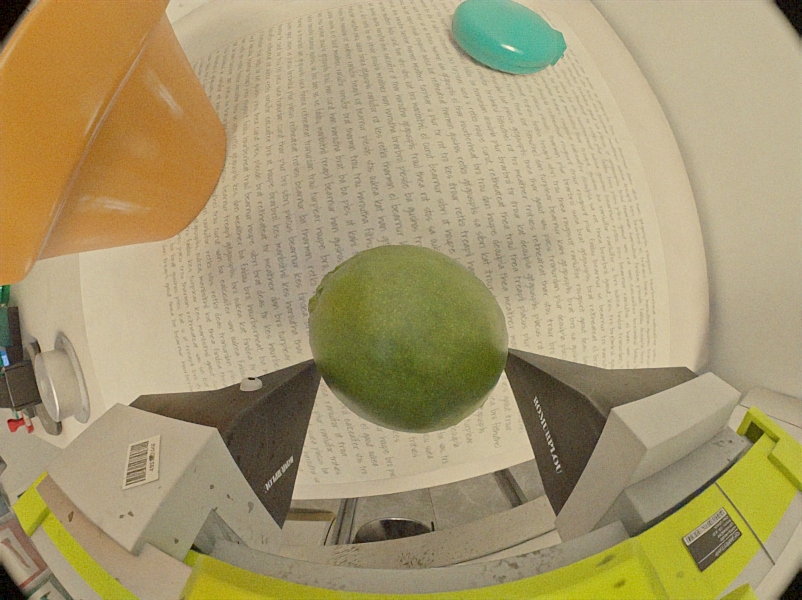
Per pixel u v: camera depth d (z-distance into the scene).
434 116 0.119
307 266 0.122
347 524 0.518
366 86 0.117
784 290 0.055
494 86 0.118
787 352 0.051
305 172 0.120
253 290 0.122
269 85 0.116
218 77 0.114
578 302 0.126
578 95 0.119
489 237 0.123
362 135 0.119
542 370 0.064
